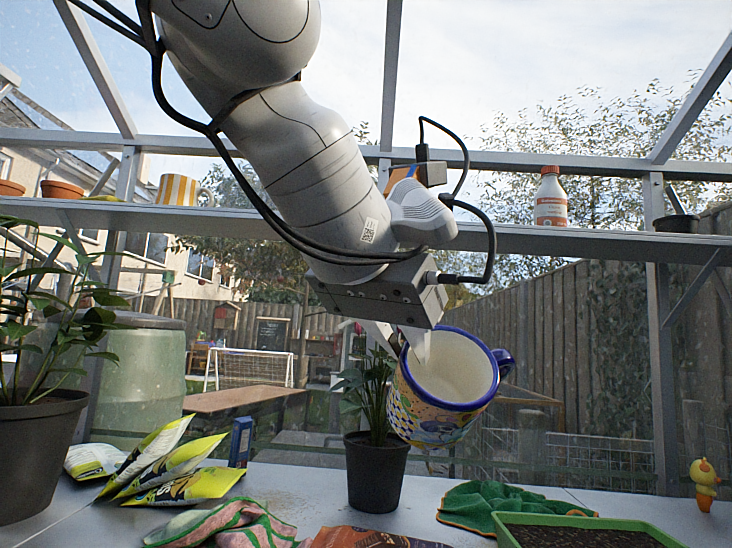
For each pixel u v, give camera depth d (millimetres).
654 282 901
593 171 963
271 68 194
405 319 313
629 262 2240
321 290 346
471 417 344
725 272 1676
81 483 672
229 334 9531
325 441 1261
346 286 321
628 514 701
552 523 552
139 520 560
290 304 10278
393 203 306
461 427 356
